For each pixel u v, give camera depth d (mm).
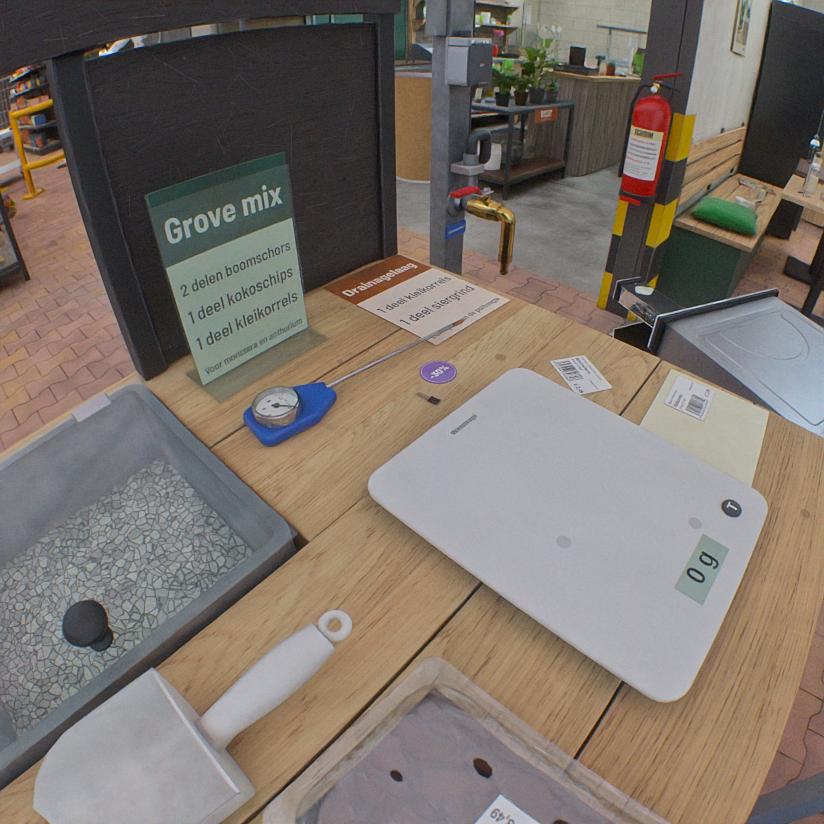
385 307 638
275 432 447
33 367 2030
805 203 1868
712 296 2367
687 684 271
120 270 440
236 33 411
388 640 320
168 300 506
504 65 3191
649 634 299
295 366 544
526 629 327
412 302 649
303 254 630
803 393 1051
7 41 240
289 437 458
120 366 2032
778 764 898
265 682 246
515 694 293
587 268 2800
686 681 273
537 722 278
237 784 205
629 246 2175
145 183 425
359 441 461
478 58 684
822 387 1072
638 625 304
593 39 6299
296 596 341
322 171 588
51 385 1927
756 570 355
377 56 553
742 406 507
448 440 432
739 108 2794
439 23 659
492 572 337
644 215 2048
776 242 3458
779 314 1346
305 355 559
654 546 351
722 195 2745
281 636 318
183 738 256
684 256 2361
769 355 1166
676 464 413
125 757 234
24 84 6157
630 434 441
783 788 508
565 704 287
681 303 2505
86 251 3070
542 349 577
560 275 2713
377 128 619
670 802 233
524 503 382
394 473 403
